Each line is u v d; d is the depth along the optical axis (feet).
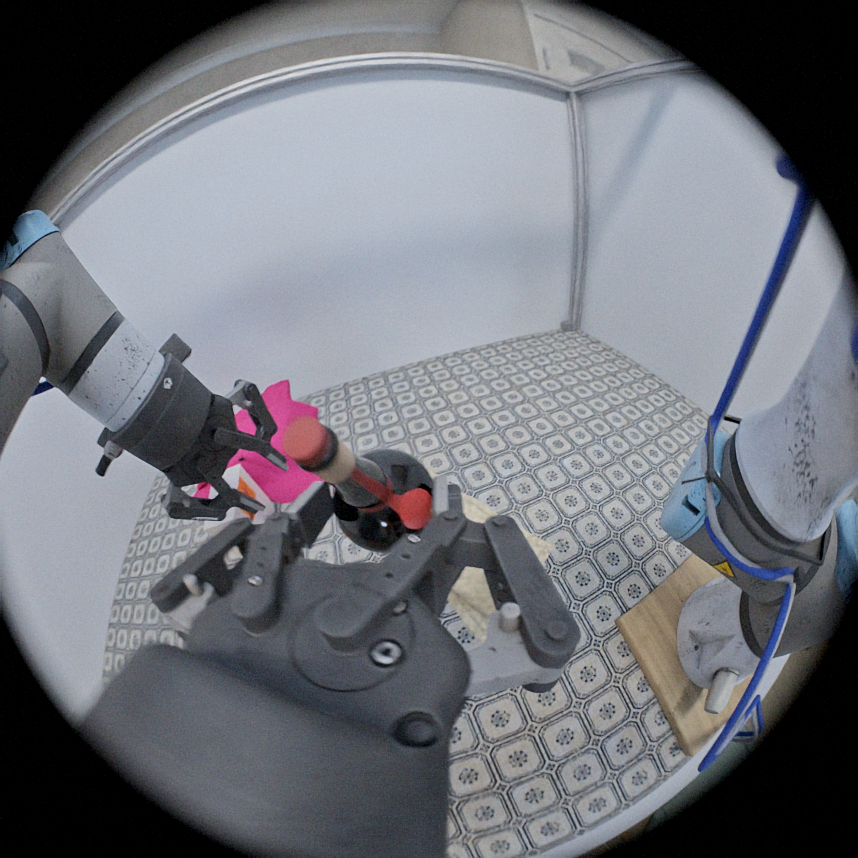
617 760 0.308
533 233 1.746
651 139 0.714
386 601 0.186
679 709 0.329
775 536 0.192
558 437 1.381
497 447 1.399
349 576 0.245
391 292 1.809
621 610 0.701
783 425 0.191
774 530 0.193
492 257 1.819
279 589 0.211
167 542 1.159
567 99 0.927
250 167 0.959
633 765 0.269
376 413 1.776
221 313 1.484
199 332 1.492
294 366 1.929
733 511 0.288
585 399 1.579
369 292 1.763
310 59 1.281
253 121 0.750
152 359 0.371
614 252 1.583
